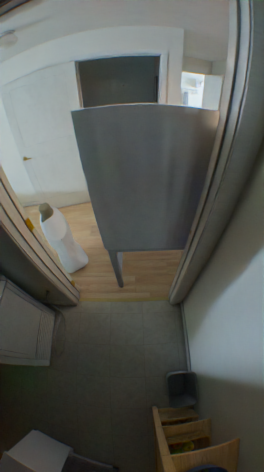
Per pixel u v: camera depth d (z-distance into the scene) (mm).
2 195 594
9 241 699
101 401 963
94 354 1244
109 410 911
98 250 1963
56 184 2141
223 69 1761
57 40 728
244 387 409
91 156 607
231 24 144
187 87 4845
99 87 2487
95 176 683
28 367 1071
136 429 792
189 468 195
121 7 359
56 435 645
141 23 669
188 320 1286
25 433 553
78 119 480
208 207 635
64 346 1266
